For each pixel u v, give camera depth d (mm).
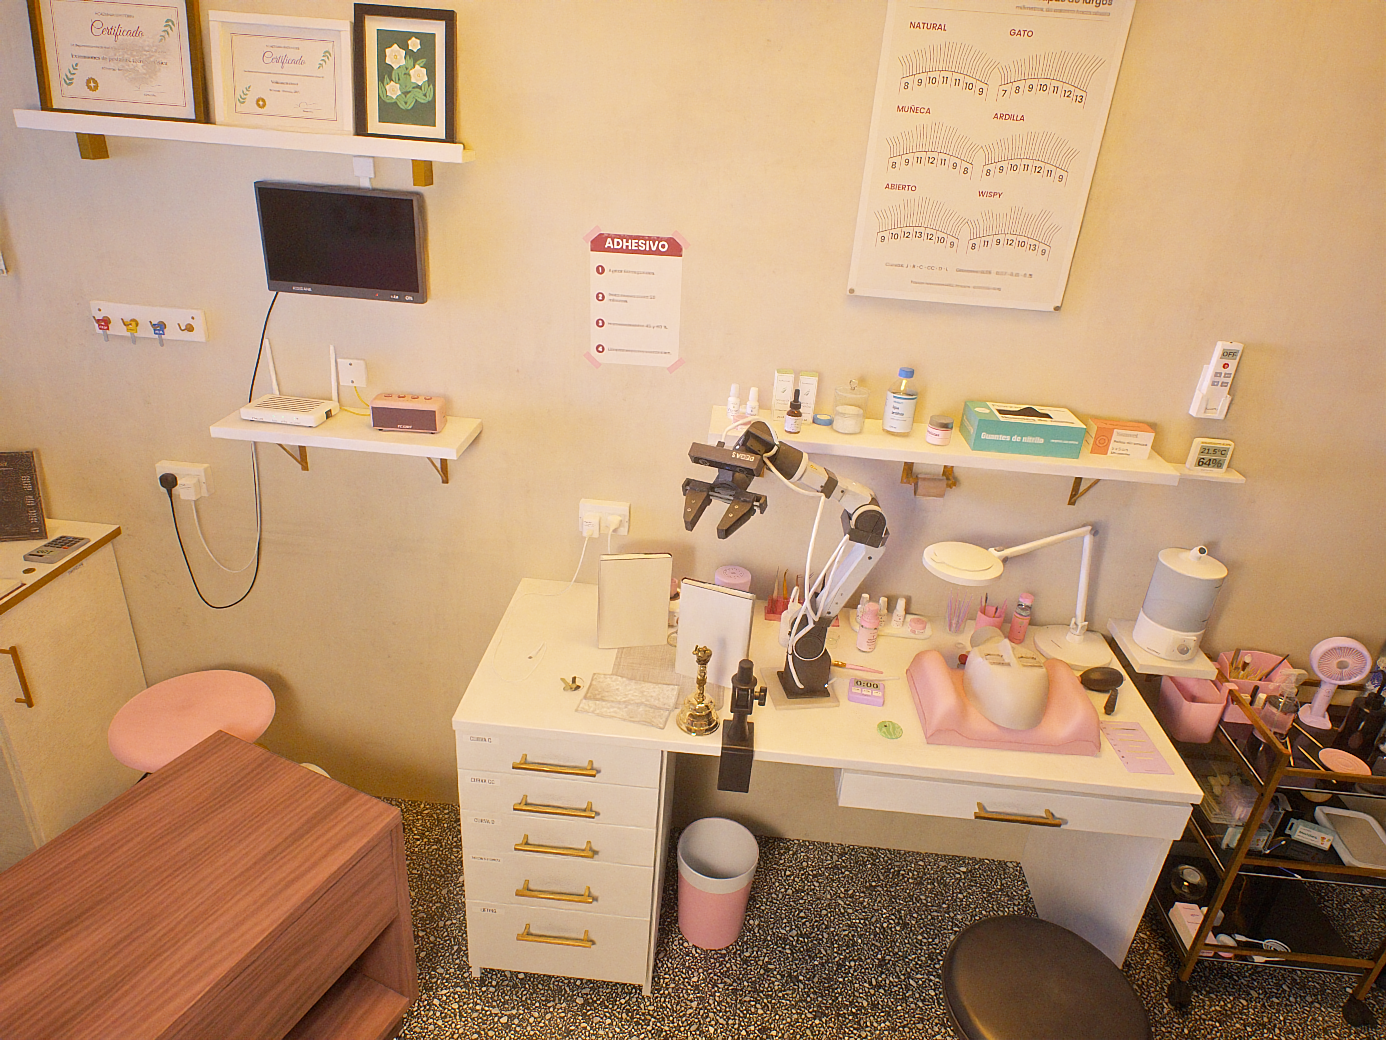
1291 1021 2044
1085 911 2002
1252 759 1885
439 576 2158
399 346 1915
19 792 1965
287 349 1935
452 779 2437
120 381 1993
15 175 1813
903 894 2298
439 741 2382
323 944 1525
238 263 1860
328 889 1502
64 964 1310
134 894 1428
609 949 1903
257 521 2096
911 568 2063
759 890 2277
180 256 1862
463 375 1933
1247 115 1619
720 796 2399
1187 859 2309
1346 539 1960
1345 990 2130
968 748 1676
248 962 1356
